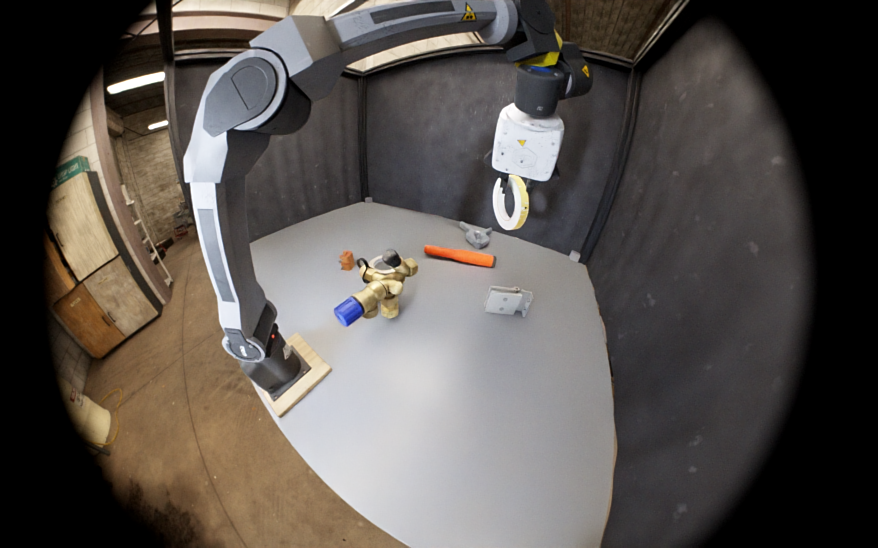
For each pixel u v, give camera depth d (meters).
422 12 0.068
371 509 0.131
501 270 0.621
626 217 0.422
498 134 0.218
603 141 0.470
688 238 0.163
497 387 0.297
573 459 0.174
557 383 0.294
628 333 0.292
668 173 0.217
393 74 0.720
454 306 0.467
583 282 0.595
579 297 0.520
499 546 0.089
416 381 0.303
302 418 0.218
